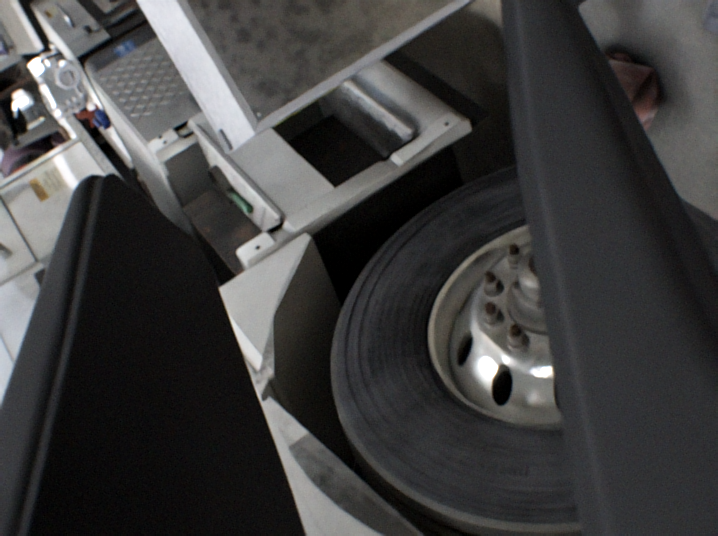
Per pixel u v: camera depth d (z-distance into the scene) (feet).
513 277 7.931
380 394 7.670
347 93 10.154
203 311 0.277
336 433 9.330
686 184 3.101
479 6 10.435
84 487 0.225
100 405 0.235
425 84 9.764
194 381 0.265
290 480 7.141
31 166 12.029
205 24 7.919
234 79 7.970
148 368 0.252
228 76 7.960
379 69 10.033
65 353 0.232
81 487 0.225
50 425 0.223
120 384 0.242
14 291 10.522
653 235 0.165
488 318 7.616
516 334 7.392
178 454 0.253
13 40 16.825
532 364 7.344
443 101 9.486
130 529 0.233
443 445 7.205
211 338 0.277
